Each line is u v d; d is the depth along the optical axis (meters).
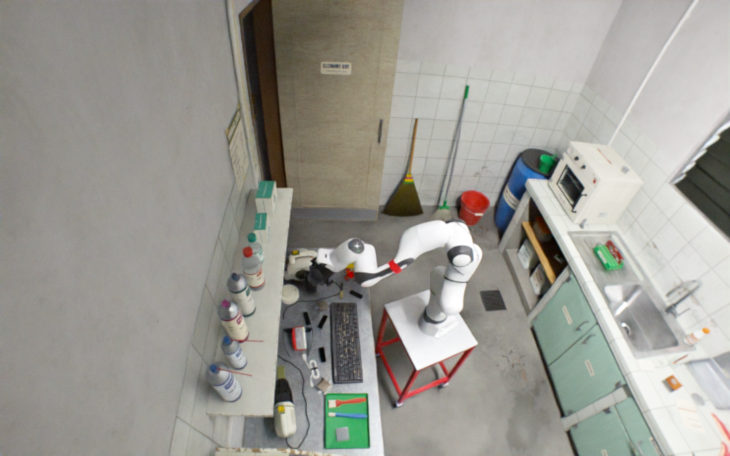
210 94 1.031
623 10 2.129
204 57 0.949
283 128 2.587
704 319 1.667
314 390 1.492
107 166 0.524
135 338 0.606
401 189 3.253
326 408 1.420
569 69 2.541
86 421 0.445
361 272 1.383
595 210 2.214
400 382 2.324
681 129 1.788
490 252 3.216
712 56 1.590
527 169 2.898
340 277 1.933
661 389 1.498
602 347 1.800
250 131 1.567
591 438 1.813
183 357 0.829
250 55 2.344
